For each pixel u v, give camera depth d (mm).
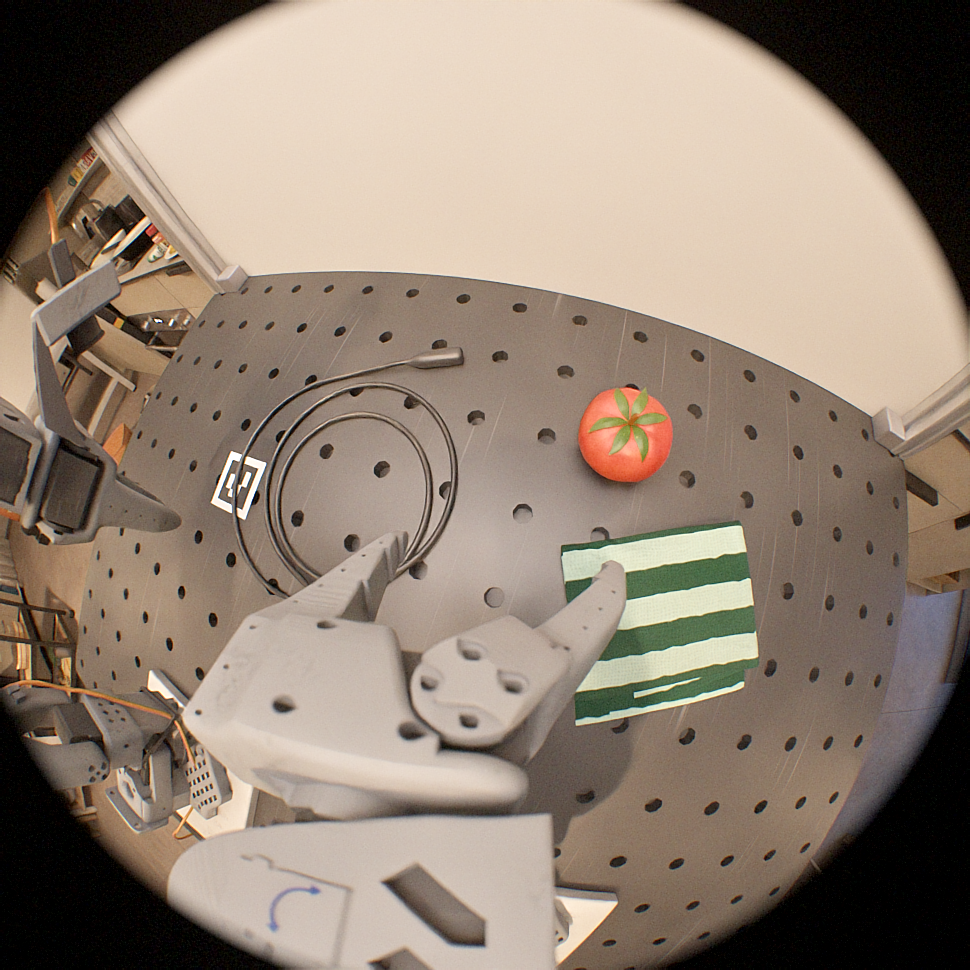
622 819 151
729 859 118
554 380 251
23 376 830
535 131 145
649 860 133
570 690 74
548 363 257
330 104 139
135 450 306
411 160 186
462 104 136
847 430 204
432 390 262
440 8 68
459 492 235
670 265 205
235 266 340
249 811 165
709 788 147
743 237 152
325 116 149
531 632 69
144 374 1800
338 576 100
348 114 149
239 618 227
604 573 108
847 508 186
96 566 268
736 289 193
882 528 173
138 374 1825
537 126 141
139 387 1765
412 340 280
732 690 166
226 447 278
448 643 61
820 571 179
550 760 175
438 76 117
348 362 283
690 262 194
